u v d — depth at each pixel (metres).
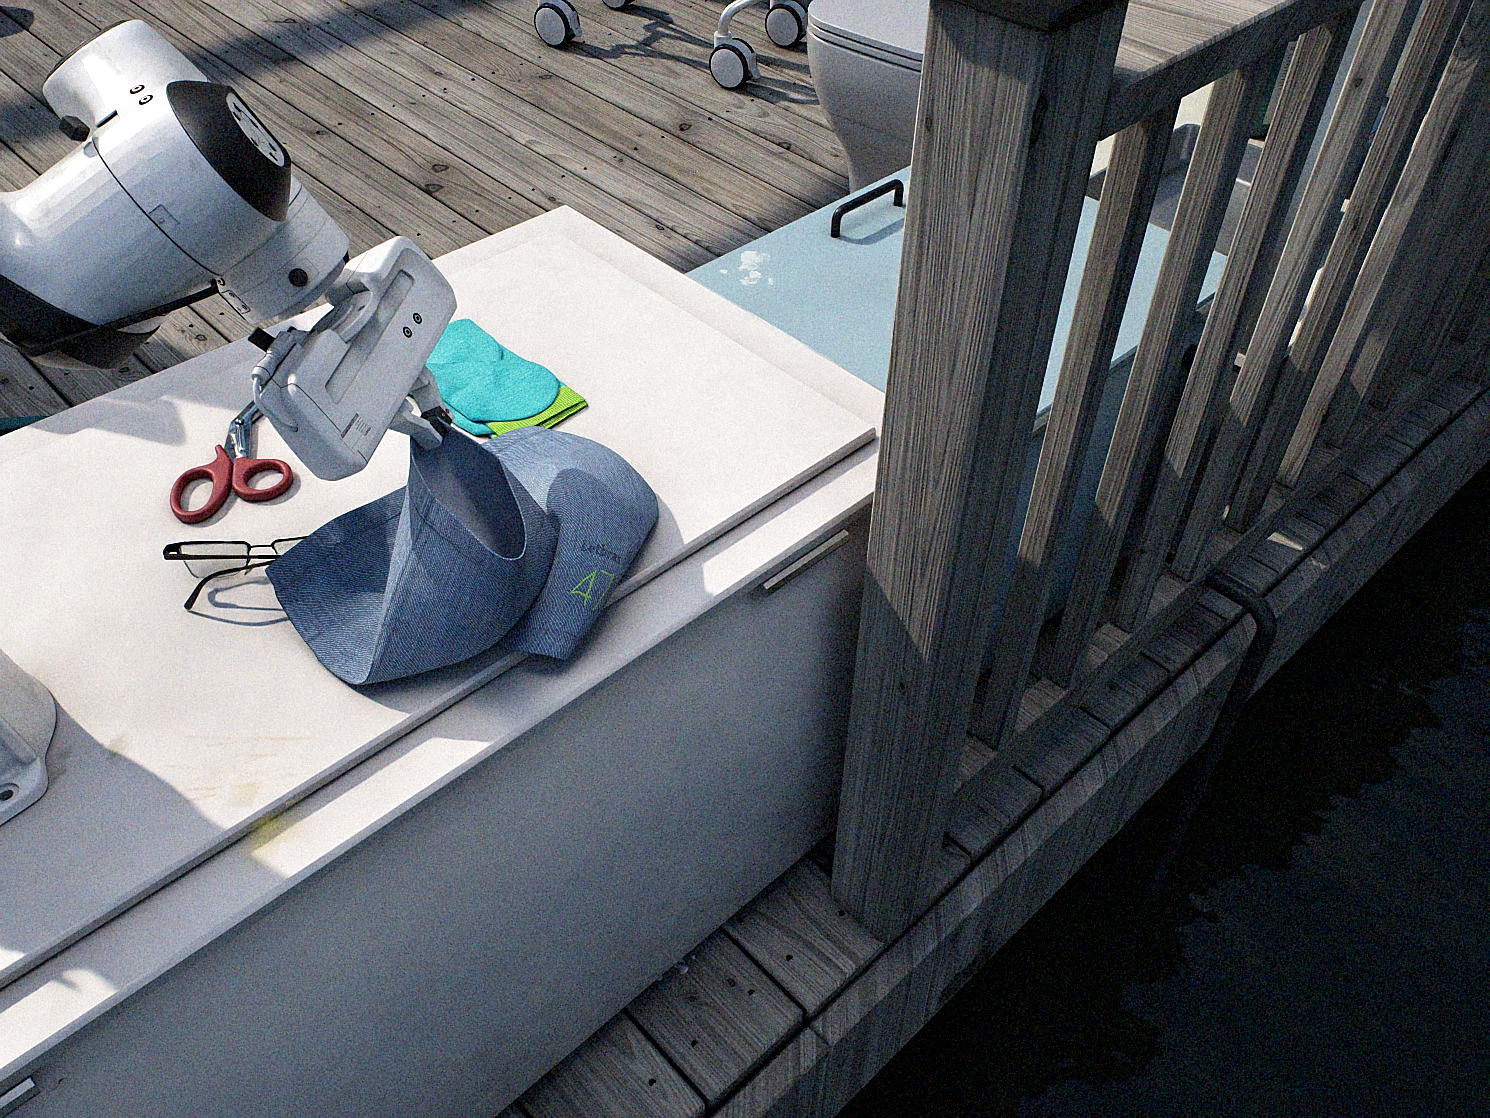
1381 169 1.330
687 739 1.107
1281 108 1.103
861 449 1.132
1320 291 1.445
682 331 1.243
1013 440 0.948
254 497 1.049
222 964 0.822
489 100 3.003
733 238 2.545
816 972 1.388
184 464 1.088
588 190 2.684
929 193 0.813
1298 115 1.095
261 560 1.003
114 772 0.853
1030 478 1.391
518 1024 1.168
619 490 0.993
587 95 3.028
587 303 1.278
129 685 0.908
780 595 1.088
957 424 0.901
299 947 0.870
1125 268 0.992
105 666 0.921
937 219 0.819
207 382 1.175
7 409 2.114
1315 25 0.935
